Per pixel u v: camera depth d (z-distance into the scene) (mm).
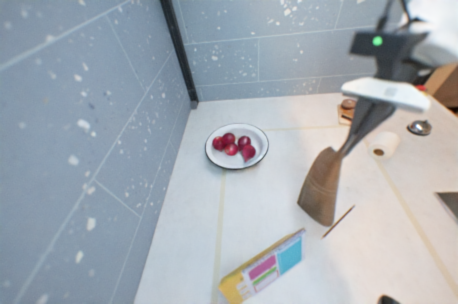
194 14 828
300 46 912
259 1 785
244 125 887
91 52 415
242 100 1143
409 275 506
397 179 695
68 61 360
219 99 1160
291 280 524
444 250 535
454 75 1699
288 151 838
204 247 605
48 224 314
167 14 803
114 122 478
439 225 579
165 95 785
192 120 1060
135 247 544
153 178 661
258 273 440
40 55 312
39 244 299
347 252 556
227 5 799
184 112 1015
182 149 913
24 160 284
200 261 579
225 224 648
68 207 349
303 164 783
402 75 324
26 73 291
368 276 513
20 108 281
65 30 357
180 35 883
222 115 1063
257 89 1098
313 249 570
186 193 746
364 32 258
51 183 321
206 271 560
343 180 715
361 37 262
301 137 887
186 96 1059
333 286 506
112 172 465
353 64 968
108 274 439
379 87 349
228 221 654
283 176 753
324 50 922
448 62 289
